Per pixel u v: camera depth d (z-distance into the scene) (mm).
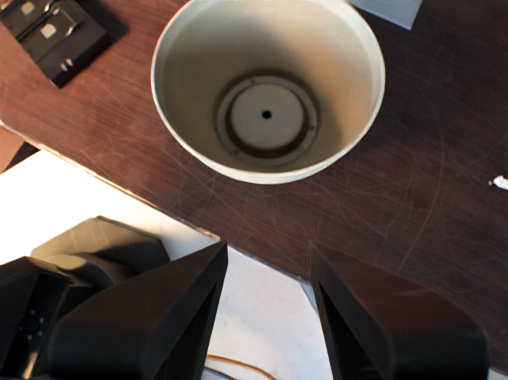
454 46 388
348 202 360
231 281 439
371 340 77
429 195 357
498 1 398
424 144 368
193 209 366
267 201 364
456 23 394
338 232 355
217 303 131
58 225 462
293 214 361
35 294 306
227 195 367
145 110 389
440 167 362
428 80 381
